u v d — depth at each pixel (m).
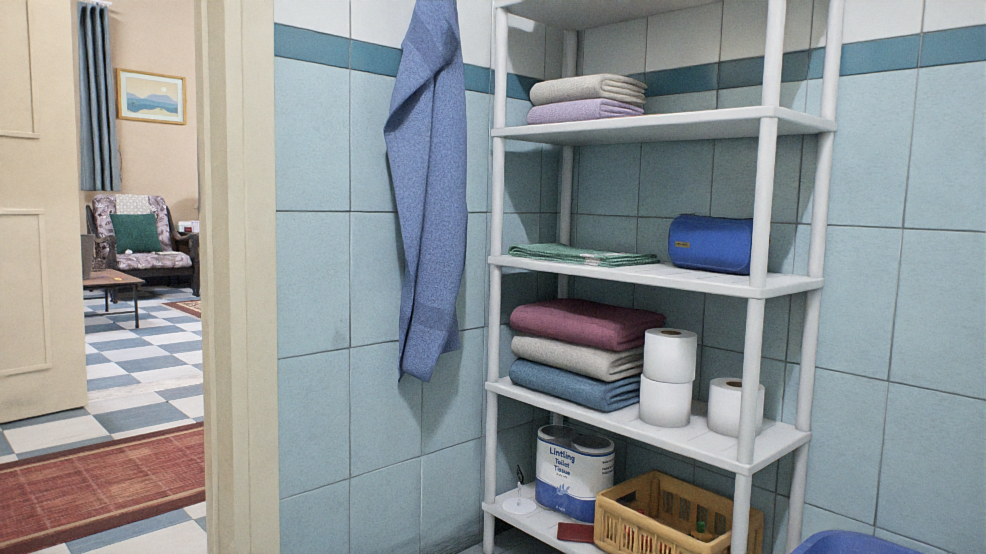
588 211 1.815
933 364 1.243
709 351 1.576
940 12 1.202
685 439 1.332
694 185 1.579
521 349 1.652
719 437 1.349
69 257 2.753
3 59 2.514
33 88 2.594
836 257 1.356
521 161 1.778
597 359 1.480
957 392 1.218
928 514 1.263
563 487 1.669
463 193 1.472
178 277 6.624
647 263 1.555
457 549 1.754
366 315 1.483
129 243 5.837
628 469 1.769
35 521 1.865
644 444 1.726
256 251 1.287
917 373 1.263
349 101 1.402
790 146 1.410
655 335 1.396
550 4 1.560
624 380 1.520
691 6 1.546
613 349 1.472
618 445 1.788
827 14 1.342
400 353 1.506
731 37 1.491
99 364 3.557
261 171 1.278
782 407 1.459
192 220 6.745
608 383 1.488
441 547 1.713
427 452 1.648
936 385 1.241
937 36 1.208
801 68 1.385
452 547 1.740
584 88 1.488
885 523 1.319
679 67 1.592
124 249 5.813
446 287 1.473
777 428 1.413
